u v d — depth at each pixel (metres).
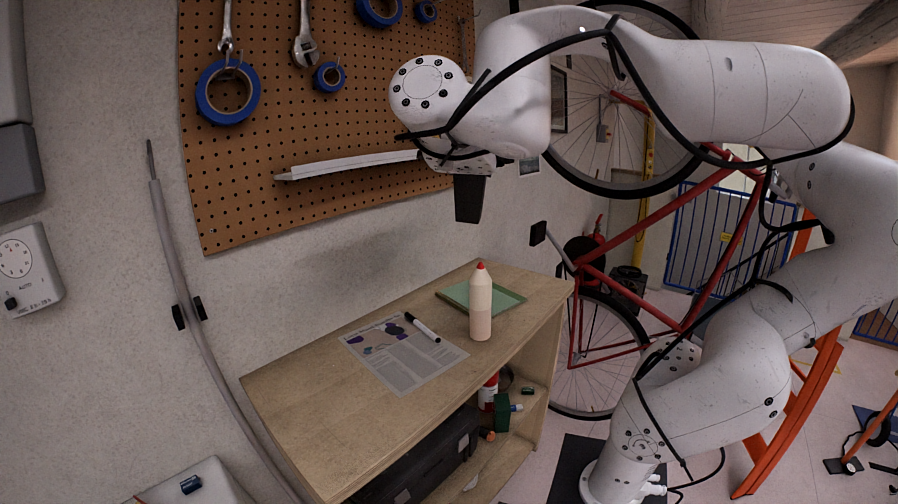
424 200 0.872
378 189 0.715
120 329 0.338
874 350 1.119
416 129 0.282
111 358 0.323
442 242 0.969
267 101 0.464
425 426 0.467
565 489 0.435
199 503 0.368
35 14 0.126
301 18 0.439
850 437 0.708
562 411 1.357
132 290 0.353
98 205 0.287
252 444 0.529
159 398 0.398
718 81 0.146
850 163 0.121
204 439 0.474
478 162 0.419
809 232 0.661
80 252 0.271
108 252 0.312
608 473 0.371
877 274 0.105
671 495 0.879
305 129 0.540
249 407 0.563
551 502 0.415
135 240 0.349
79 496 0.235
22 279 0.180
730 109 0.151
